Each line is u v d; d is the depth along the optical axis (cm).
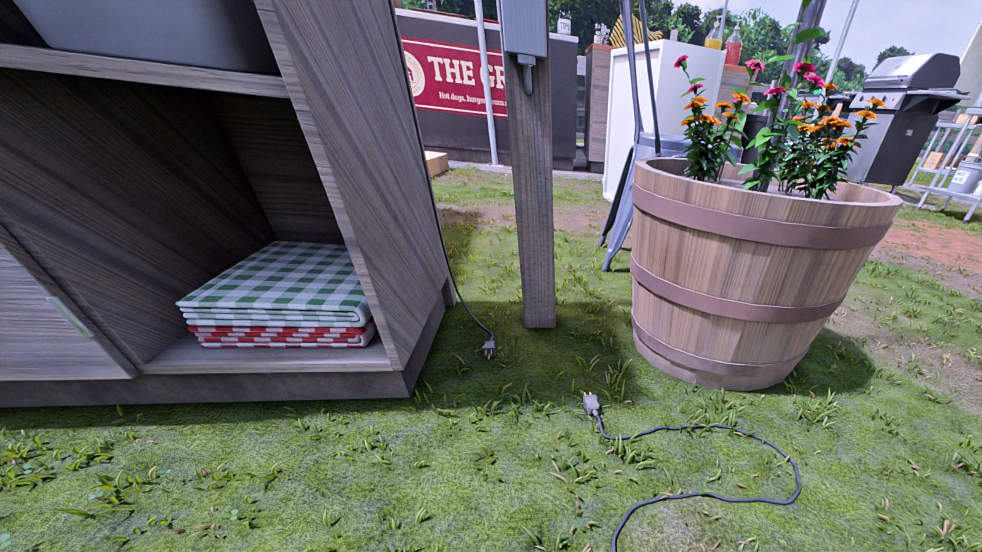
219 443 63.9
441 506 58.5
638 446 73.3
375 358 67.1
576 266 150.4
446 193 230.2
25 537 48.9
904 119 383.8
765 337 79.4
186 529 51.8
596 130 335.5
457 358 91.0
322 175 47.5
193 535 50.4
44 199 48.6
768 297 72.3
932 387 102.5
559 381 84.9
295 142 80.6
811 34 54.8
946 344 122.7
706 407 85.4
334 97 48.8
